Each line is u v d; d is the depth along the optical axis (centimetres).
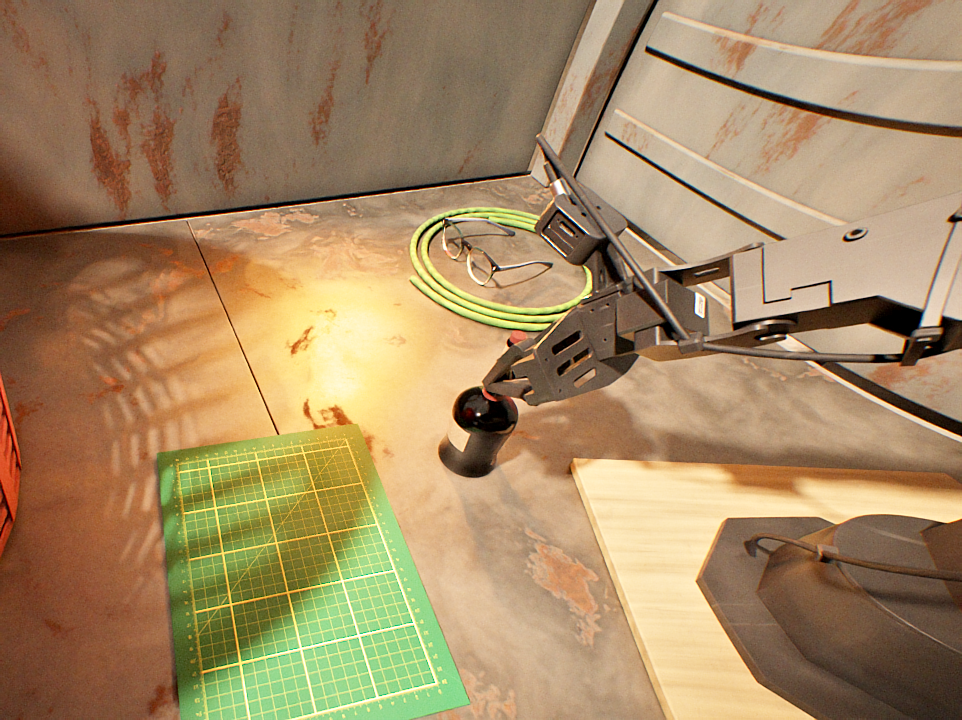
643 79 89.6
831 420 69.2
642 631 49.2
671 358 39.4
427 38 82.4
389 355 71.9
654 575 52.7
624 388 70.7
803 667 47.5
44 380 65.2
